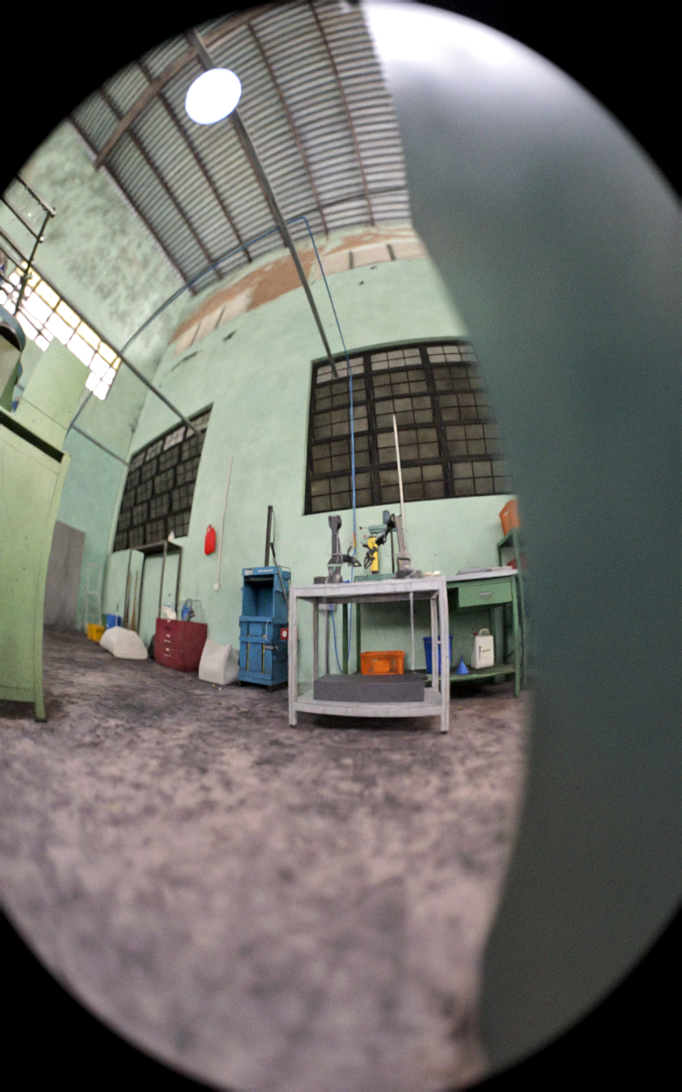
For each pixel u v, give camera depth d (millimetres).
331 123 1973
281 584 2452
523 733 175
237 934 199
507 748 857
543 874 78
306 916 273
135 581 3759
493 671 1656
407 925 240
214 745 1016
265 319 4308
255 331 4290
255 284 5004
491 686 1979
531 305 110
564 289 70
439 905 269
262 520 3177
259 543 3121
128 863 234
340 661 2566
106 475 4406
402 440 6419
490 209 101
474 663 1904
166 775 651
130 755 666
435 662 1683
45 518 621
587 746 82
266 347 4016
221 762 874
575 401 95
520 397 165
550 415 126
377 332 3363
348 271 4017
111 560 4318
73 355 882
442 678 1260
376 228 4360
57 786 269
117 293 3533
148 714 1136
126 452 4990
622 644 68
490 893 250
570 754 97
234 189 3376
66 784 306
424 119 90
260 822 561
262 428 3531
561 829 81
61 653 1544
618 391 57
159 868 273
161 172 2059
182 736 1014
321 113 1706
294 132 2104
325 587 1532
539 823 109
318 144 2505
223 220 4198
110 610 4011
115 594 4025
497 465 6644
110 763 548
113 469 4612
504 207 84
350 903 310
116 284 3385
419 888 327
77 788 329
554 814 95
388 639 2481
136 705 1198
